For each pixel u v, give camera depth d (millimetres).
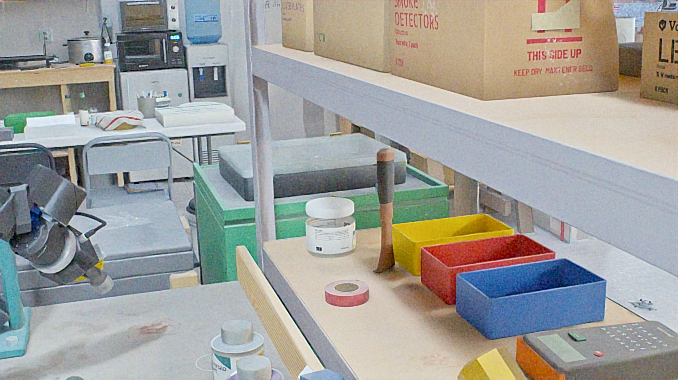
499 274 1207
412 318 1184
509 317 1101
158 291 1513
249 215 1571
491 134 594
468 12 712
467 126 631
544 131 551
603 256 4129
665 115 601
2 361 1237
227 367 1086
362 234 1590
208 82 6070
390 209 1352
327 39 1139
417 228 1452
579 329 1019
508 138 570
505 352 218
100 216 1812
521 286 1224
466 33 720
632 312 1178
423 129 717
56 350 1272
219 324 1356
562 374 914
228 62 5977
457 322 1165
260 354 1102
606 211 466
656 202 422
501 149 581
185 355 1244
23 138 3822
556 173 514
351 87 904
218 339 1120
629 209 445
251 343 1102
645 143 502
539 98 705
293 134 6739
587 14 708
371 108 846
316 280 1350
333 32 1110
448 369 1024
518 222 4551
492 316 1092
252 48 1426
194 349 1264
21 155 3435
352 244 1470
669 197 412
